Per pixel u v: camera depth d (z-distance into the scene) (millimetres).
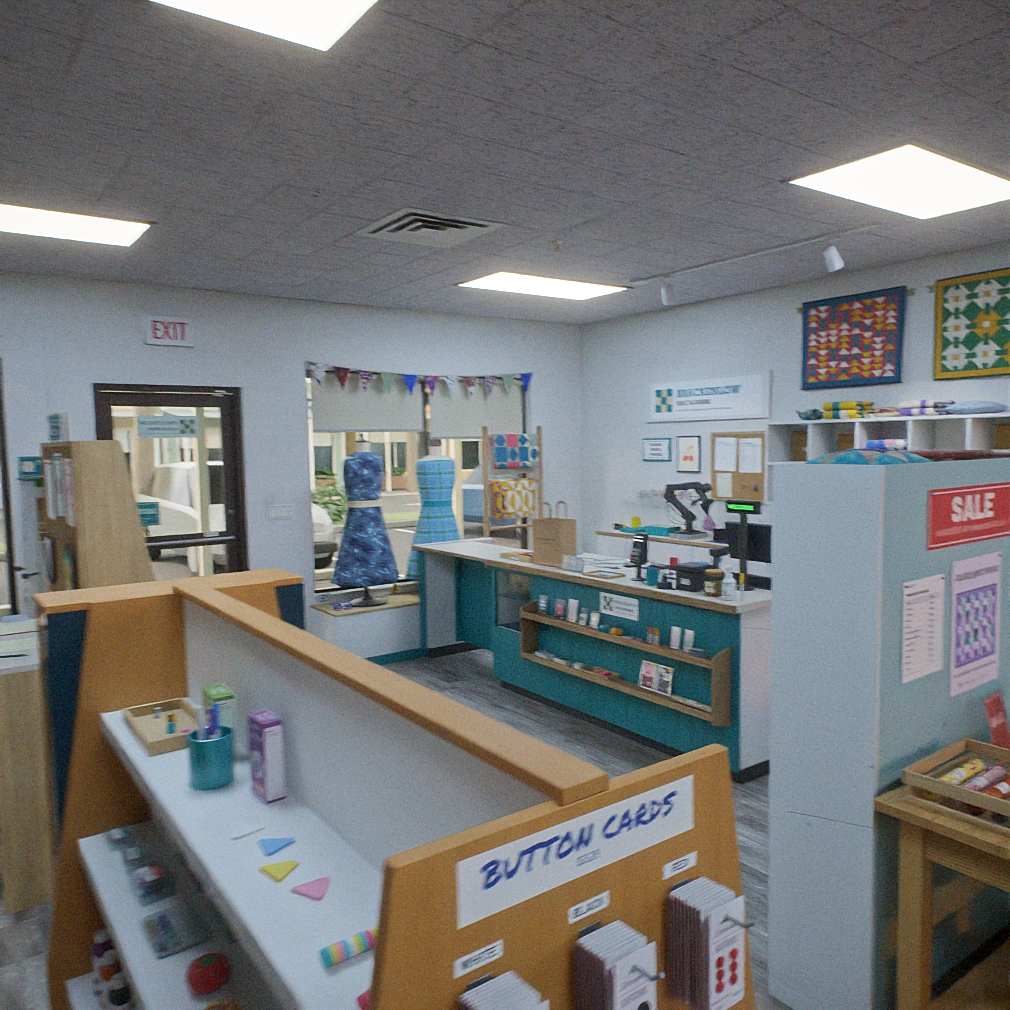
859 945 2244
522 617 5121
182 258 4842
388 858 681
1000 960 2317
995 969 2278
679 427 6932
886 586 2153
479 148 3111
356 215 3991
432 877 689
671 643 4244
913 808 2070
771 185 3638
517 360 7463
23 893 3039
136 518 3185
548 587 5083
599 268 5309
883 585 2144
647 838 841
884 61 2462
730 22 2212
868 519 2138
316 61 2390
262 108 2715
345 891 1108
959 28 2275
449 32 2240
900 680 2223
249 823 1312
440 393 7088
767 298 6141
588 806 791
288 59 2375
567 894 781
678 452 6937
